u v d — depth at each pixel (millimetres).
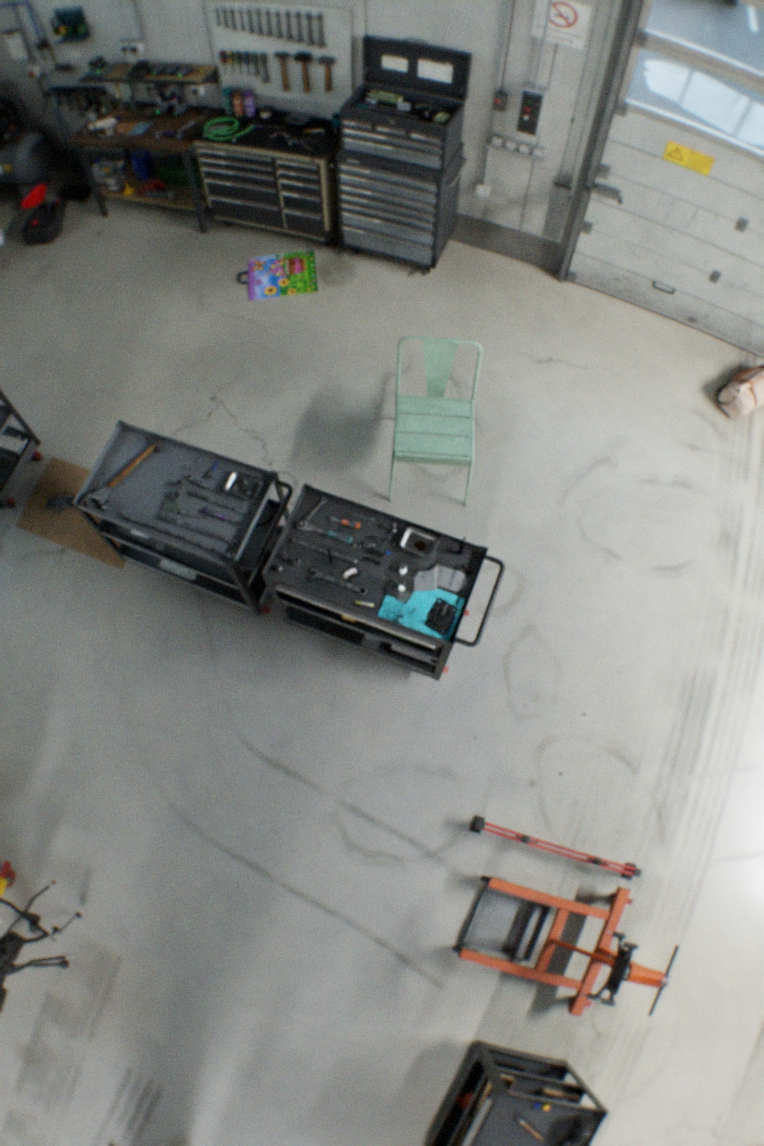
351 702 3656
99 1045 2912
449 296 4639
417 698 3667
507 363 4435
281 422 4255
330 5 3204
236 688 3673
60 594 3845
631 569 3934
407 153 3736
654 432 4271
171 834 3382
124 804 3430
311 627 3553
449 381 4375
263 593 3614
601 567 3937
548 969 3140
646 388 4394
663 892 3276
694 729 3599
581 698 3668
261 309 4588
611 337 4542
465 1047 2984
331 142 3975
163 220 4959
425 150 3669
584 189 3861
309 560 3017
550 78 3277
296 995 3087
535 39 3048
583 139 3593
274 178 4152
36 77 4125
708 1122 2718
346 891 3300
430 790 3494
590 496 4097
